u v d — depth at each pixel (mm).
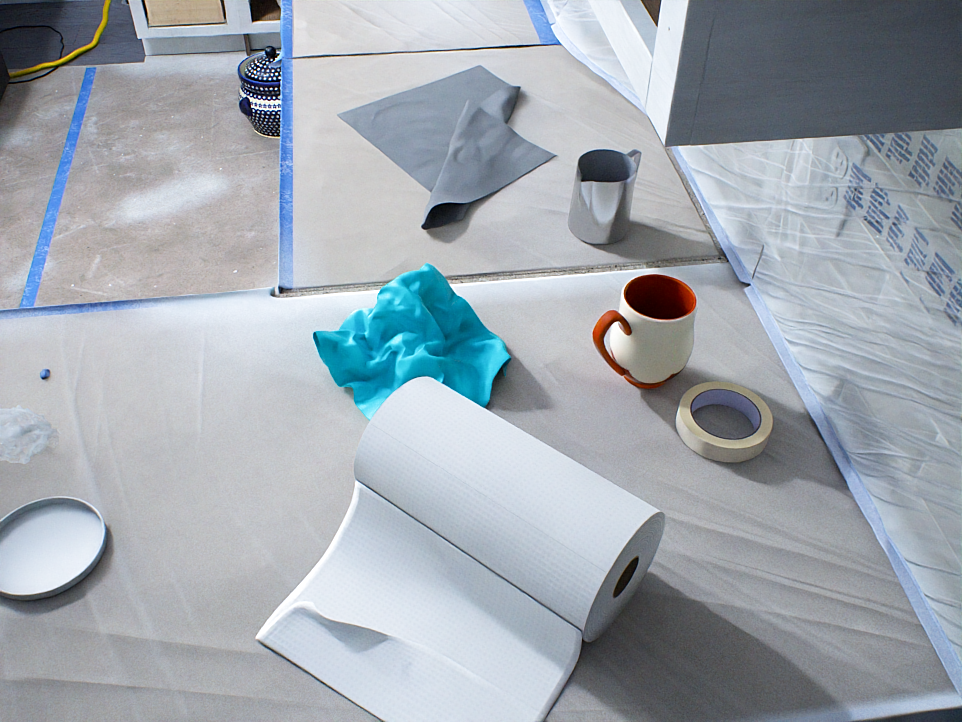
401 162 1500
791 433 1103
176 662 885
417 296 1157
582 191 1294
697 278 1305
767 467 1065
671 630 917
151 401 1123
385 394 1123
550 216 1404
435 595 932
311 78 1694
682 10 612
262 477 1043
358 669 879
